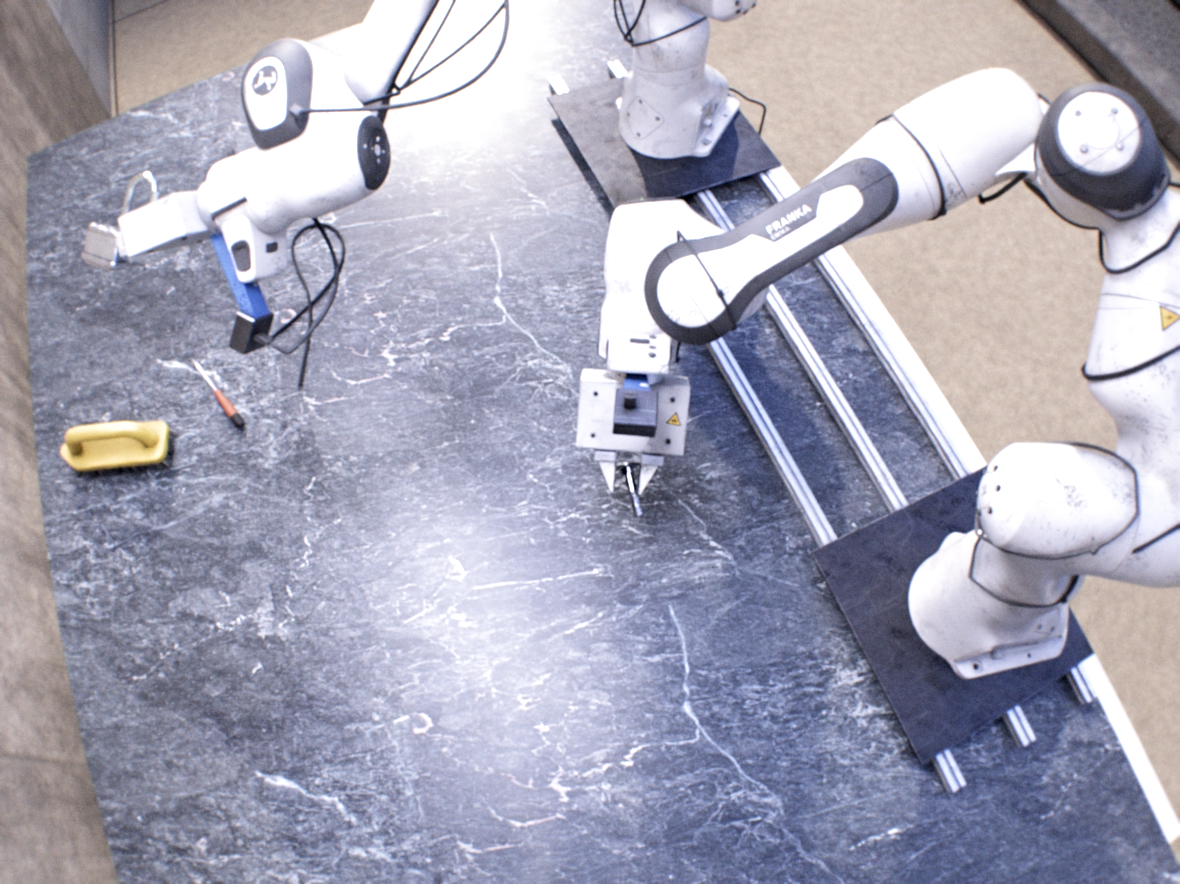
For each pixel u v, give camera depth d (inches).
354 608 38.62
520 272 46.99
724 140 50.38
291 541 40.01
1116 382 23.96
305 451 42.11
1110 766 35.04
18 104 60.40
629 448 36.41
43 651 40.48
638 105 47.29
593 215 48.85
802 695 37.01
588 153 49.71
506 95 53.46
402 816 34.55
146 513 40.50
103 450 40.27
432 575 39.38
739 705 36.84
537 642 38.06
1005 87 25.04
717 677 37.40
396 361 44.44
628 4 58.13
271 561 39.55
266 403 43.31
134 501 40.78
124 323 45.62
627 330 33.81
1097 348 24.90
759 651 37.91
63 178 51.14
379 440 42.41
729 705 36.84
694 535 40.36
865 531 39.37
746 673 37.47
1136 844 33.27
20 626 39.00
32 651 39.28
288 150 27.71
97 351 44.79
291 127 27.21
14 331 50.16
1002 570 29.62
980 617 32.81
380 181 29.15
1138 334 23.25
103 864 36.81
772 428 41.98
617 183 48.64
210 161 51.21
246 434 42.51
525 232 48.26
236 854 33.47
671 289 29.00
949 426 43.16
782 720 36.52
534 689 37.12
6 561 39.99
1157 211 22.62
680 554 39.94
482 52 55.50
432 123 52.30
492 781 35.32
